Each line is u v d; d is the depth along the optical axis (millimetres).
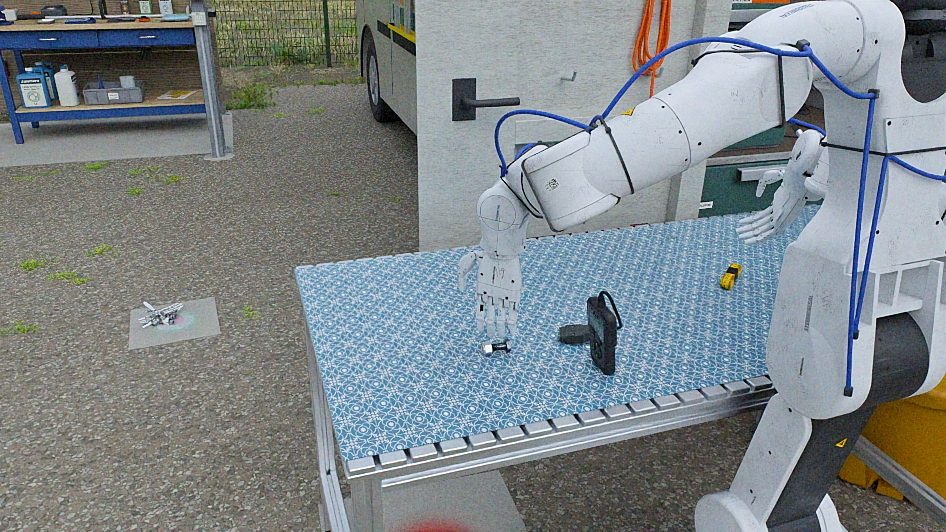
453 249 1713
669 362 1271
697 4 1810
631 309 1449
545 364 1259
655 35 1819
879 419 2003
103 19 5316
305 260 3501
